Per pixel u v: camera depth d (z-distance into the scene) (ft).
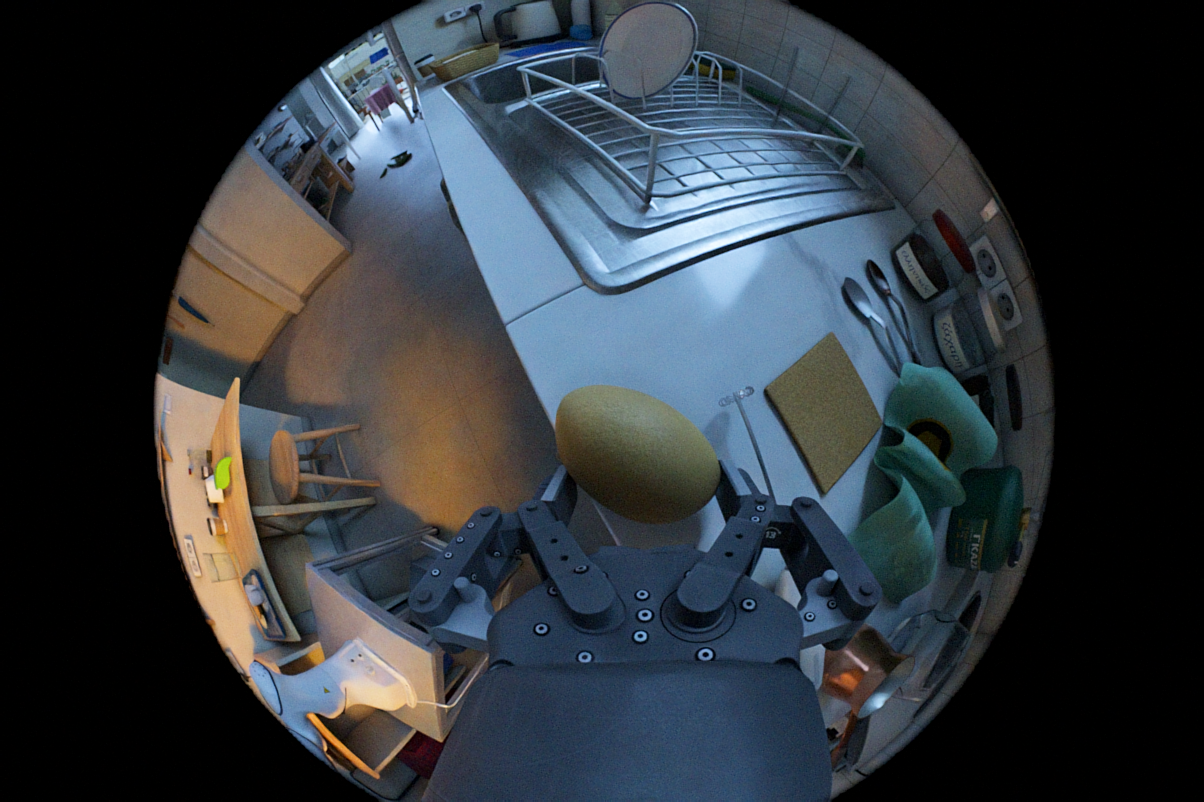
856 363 0.565
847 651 0.384
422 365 3.732
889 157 0.539
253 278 2.342
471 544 0.297
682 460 0.384
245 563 0.940
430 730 1.021
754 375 0.567
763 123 0.761
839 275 0.605
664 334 0.585
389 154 5.006
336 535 3.262
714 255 0.610
